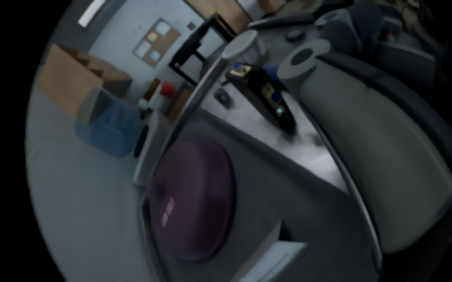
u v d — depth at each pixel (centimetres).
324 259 9.9
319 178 12.2
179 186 17.4
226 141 25.0
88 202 23.4
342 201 10.2
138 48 157.2
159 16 151.2
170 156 22.6
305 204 13.6
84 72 33.2
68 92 27.0
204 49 241.5
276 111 15.4
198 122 34.3
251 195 18.0
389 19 9.0
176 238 15.2
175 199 16.8
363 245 7.2
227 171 20.1
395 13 38.0
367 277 6.1
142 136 54.9
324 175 13.9
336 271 8.2
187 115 39.5
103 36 94.5
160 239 17.3
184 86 87.1
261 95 13.2
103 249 16.9
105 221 25.6
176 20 175.4
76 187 21.1
